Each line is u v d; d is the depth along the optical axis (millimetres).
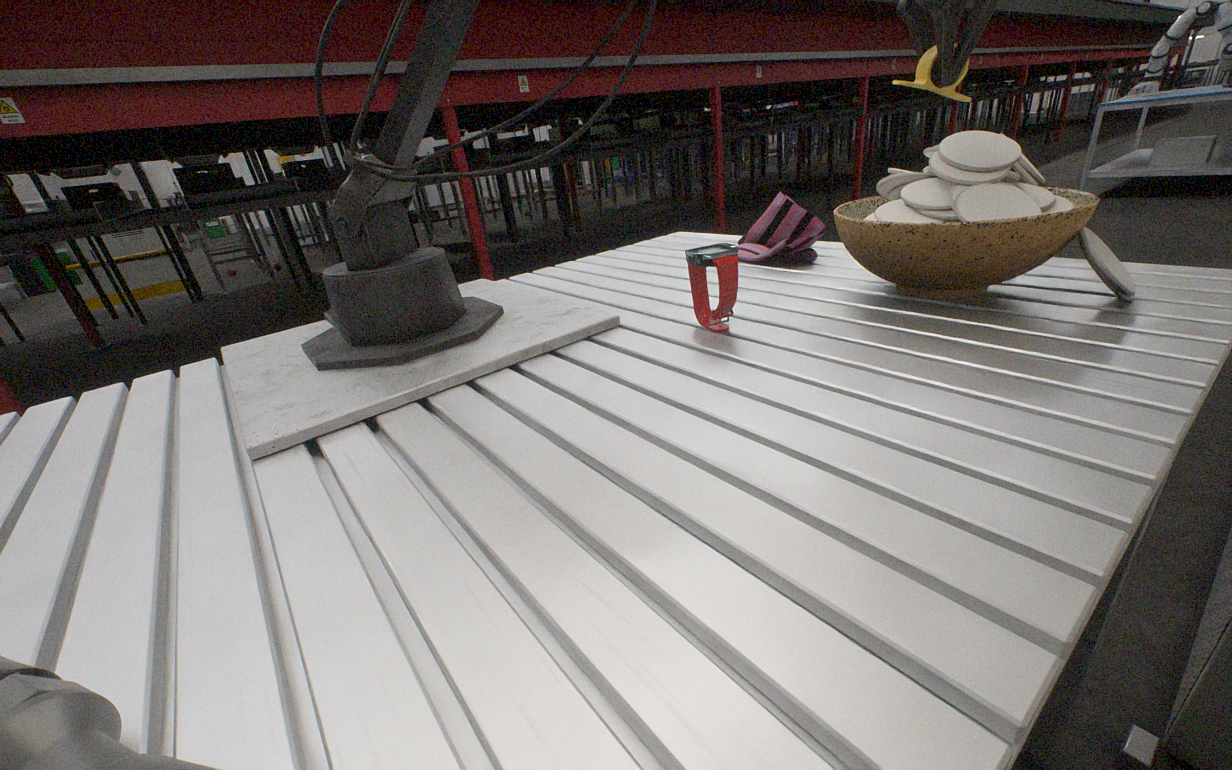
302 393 461
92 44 2070
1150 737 797
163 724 213
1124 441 285
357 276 505
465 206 3196
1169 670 926
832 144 5325
